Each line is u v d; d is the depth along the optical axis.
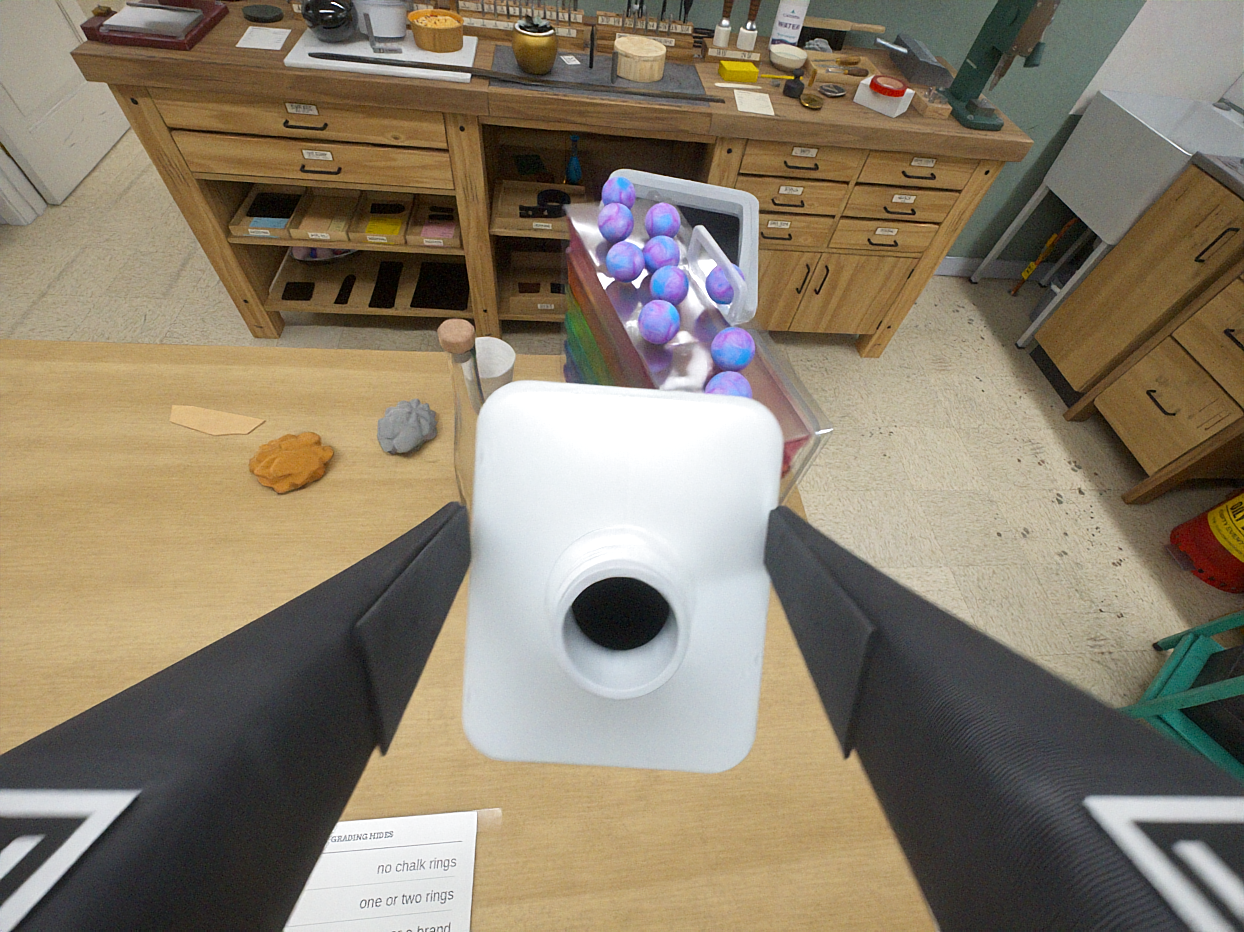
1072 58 2.062
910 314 2.594
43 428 0.691
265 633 0.065
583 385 0.124
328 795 0.064
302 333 2.081
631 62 1.523
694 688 0.119
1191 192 1.813
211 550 0.623
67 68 2.424
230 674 0.057
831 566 0.089
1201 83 2.166
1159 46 2.049
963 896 0.052
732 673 0.122
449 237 1.842
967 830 0.052
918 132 1.579
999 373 2.409
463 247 1.828
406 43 1.504
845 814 0.538
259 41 1.434
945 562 1.799
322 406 0.760
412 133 1.511
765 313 2.125
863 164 1.681
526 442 0.118
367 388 0.788
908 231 1.878
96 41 1.331
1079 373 2.200
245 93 1.377
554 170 2.038
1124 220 2.039
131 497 0.650
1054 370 2.385
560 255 2.204
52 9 2.356
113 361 0.765
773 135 1.556
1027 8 1.444
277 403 0.754
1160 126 2.258
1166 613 1.779
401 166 1.580
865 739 0.073
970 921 0.051
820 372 2.281
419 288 2.080
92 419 0.706
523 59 1.464
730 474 0.118
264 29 1.482
